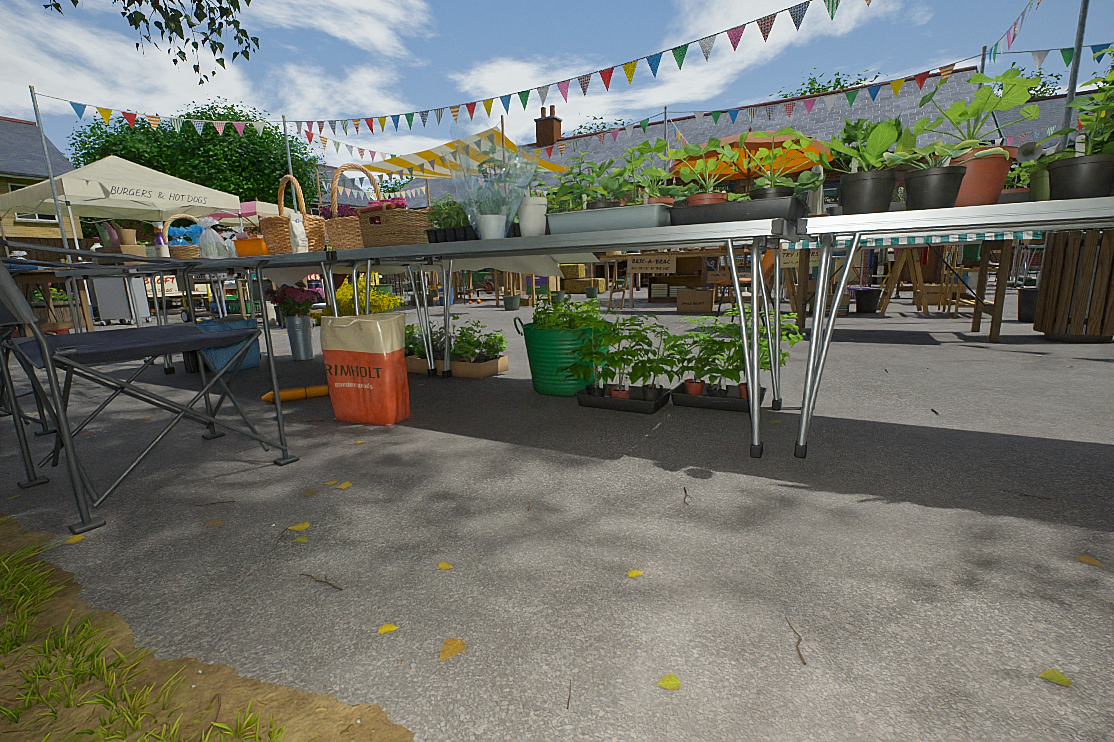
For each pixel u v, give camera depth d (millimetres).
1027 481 1318
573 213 1750
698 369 2151
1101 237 3177
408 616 877
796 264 5420
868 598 884
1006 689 690
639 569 991
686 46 5400
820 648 774
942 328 4177
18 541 1179
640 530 1137
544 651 786
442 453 1665
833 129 13212
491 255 2637
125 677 761
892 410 1972
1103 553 993
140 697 723
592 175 1730
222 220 13514
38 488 1487
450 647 798
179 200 8996
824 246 1396
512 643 805
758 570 975
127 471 1286
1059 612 834
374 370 1951
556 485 1389
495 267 2913
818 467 1452
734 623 834
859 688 699
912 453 1532
